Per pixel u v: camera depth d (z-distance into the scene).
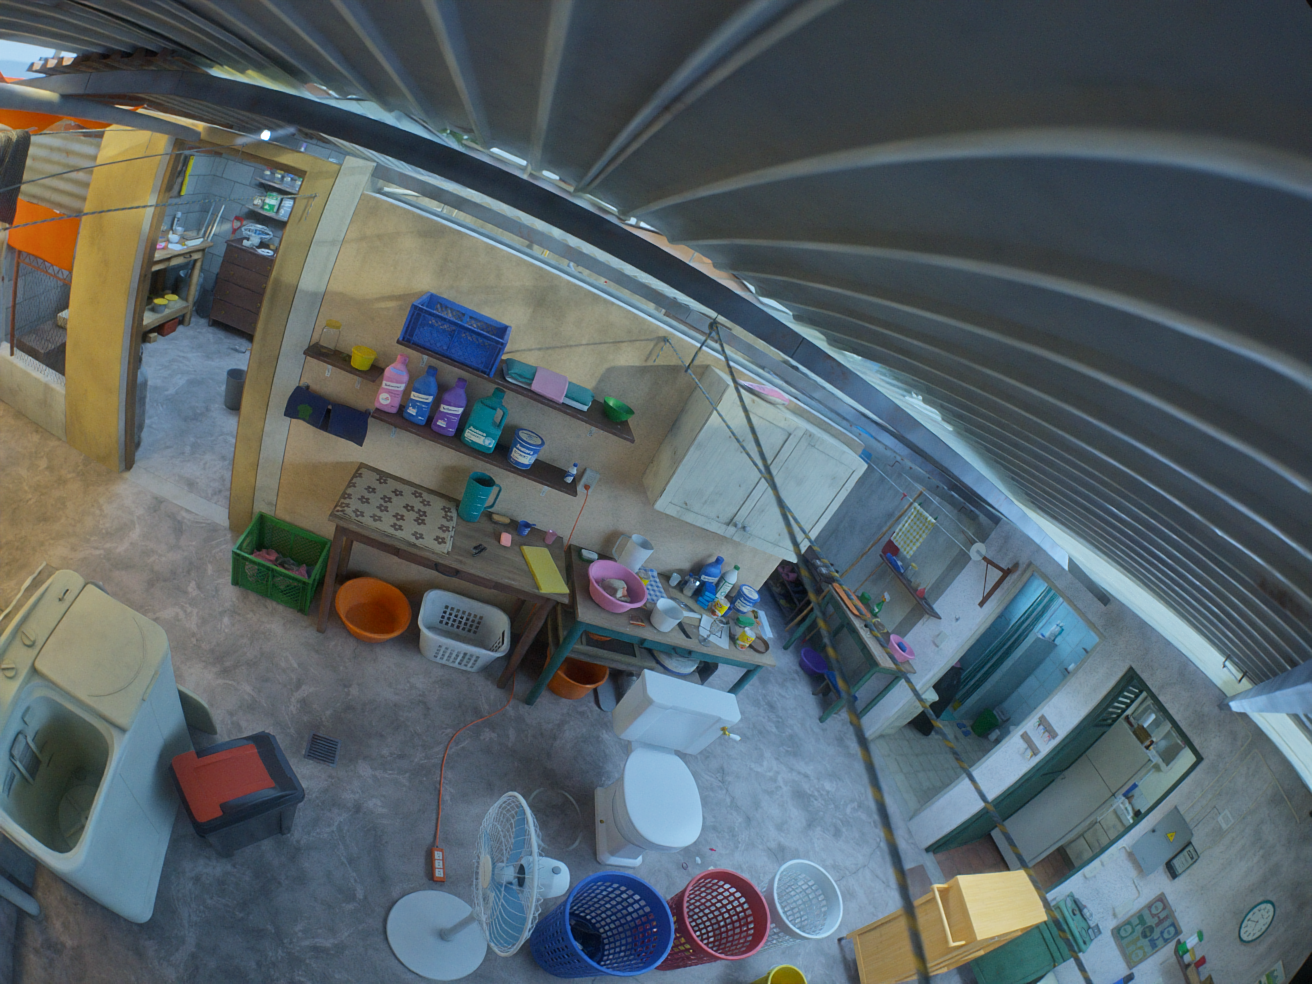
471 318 2.061
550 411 2.338
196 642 1.678
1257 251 0.075
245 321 3.805
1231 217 0.079
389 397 2.026
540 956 1.327
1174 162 0.083
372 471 2.268
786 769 3.033
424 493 2.343
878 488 4.696
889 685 3.661
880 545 4.428
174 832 0.984
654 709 2.001
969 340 0.523
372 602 2.549
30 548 1.218
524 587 2.195
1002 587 3.140
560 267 2.212
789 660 4.286
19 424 1.504
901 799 3.201
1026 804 2.796
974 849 2.908
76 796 0.634
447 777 1.945
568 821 2.049
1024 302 0.325
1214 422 0.187
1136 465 0.401
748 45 0.220
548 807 2.069
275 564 2.254
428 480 2.399
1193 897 0.758
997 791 2.471
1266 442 0.141
